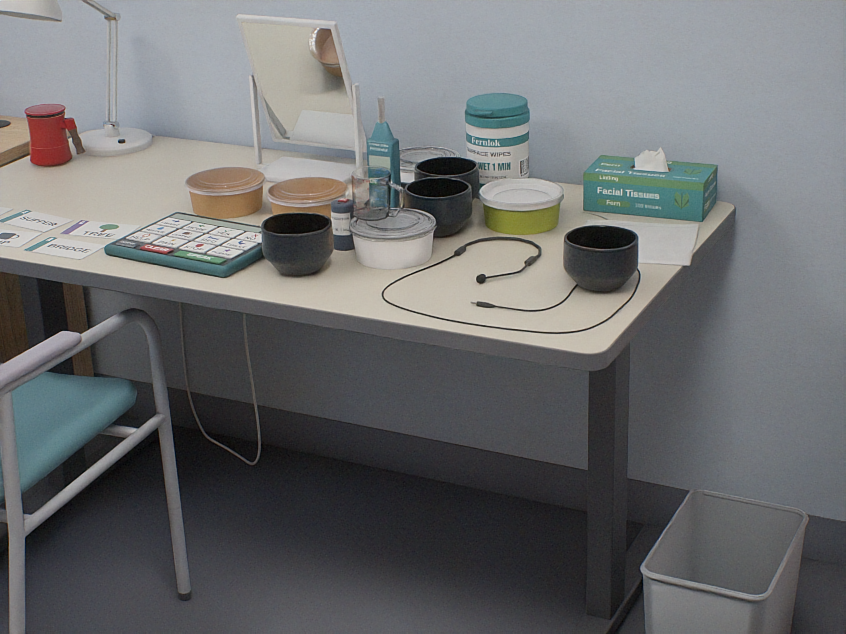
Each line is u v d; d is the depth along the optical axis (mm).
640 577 2981
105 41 3435
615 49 2907
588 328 2359
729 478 3130
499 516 3304
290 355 3523
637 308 2432
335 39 2932
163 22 3346
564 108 2997
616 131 2966
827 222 2844
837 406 2967
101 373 3810
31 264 2715
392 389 3429
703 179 2782
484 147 2901
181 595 3037
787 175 2846
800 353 2962
